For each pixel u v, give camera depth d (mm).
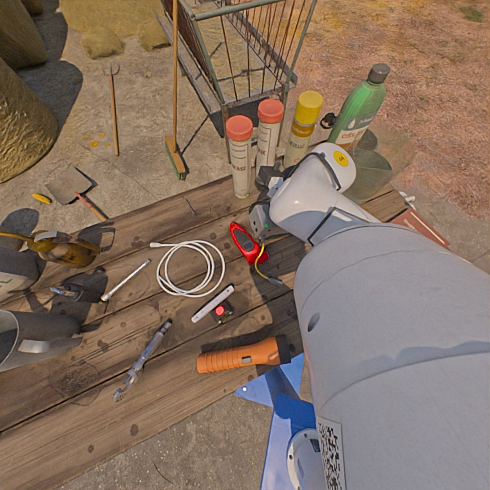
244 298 502
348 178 241
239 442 1065
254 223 373
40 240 427
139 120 1969
